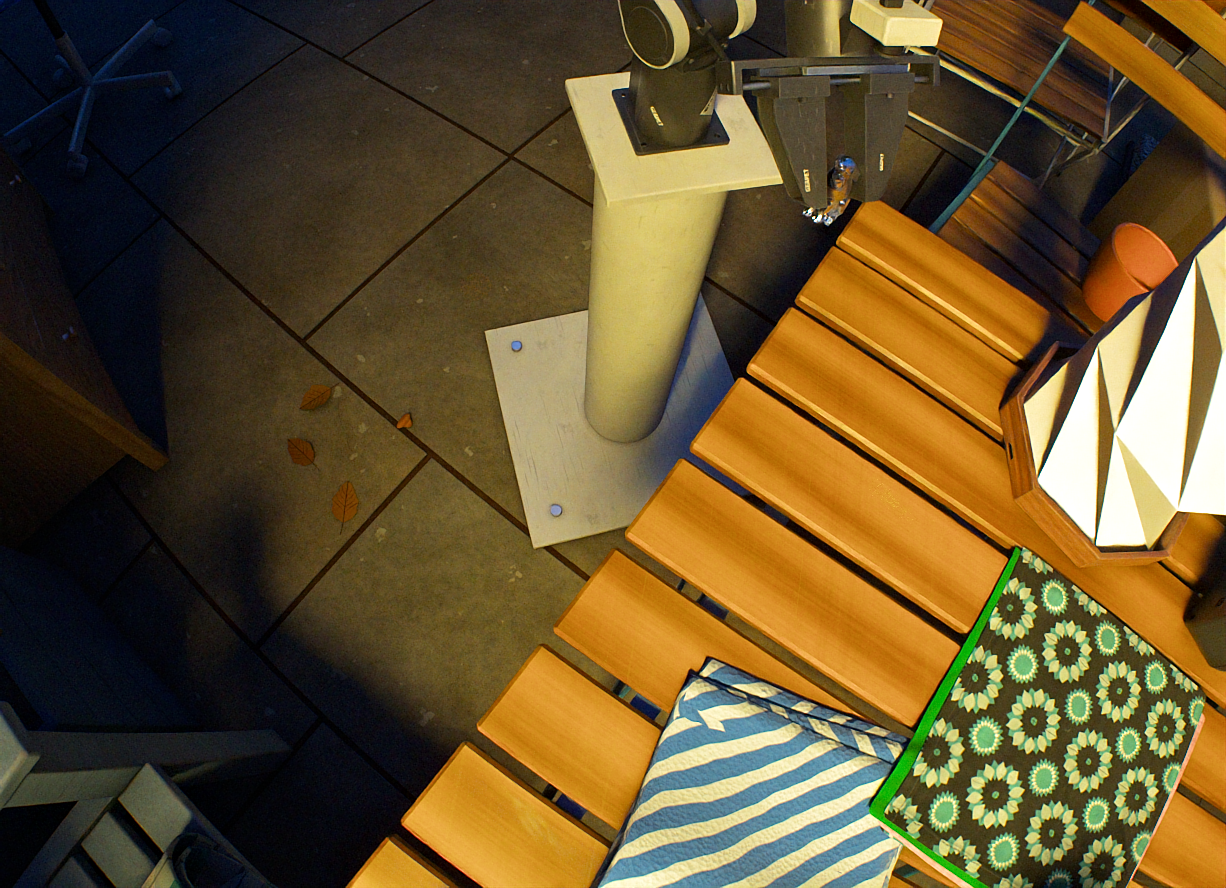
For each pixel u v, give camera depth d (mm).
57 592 900
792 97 376
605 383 1005
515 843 313
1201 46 601
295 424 1175
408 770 959
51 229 1325
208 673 987
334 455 1157
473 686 1021
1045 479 390
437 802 318
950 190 1512
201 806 897
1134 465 323
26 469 888
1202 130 655
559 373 1234
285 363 1222
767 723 341
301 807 918
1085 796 326
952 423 425
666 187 583
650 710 356
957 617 374
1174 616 378
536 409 1203
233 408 1178
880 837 317
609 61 1607
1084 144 1023
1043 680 355
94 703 719
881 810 319
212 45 1598
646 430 1161
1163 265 754
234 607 1036
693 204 631
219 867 508
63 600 897
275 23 1644
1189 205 955
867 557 386
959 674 357
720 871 294
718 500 395
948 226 845
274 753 883
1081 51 1079
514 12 1677
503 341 1253
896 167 1526
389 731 981
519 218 1385
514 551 1113
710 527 389
